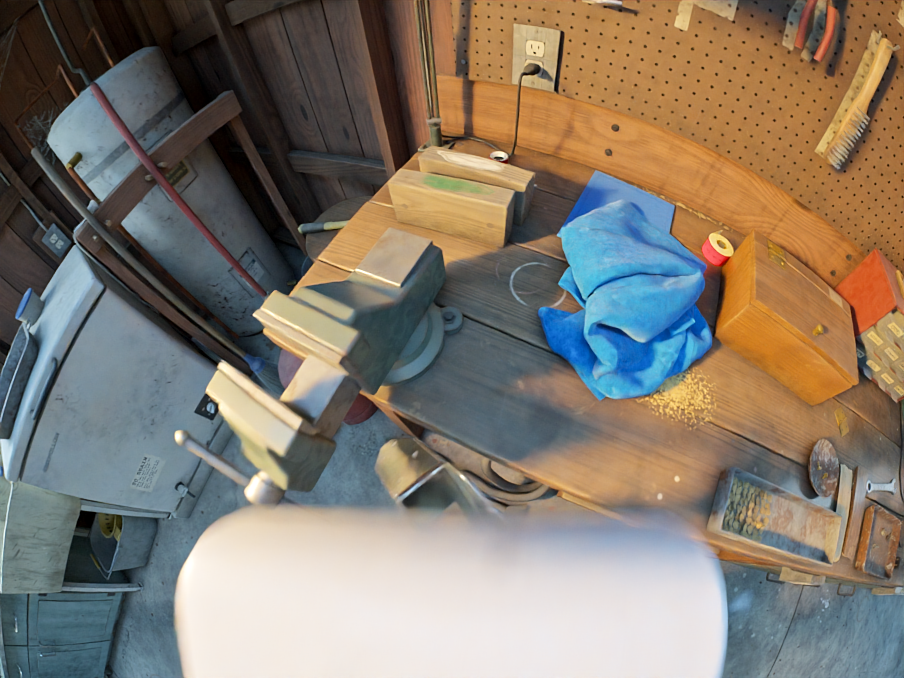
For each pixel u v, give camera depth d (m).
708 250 0.477
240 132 0.867
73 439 0.542
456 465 1.198
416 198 0.488
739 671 0.605
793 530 0.266
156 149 0.600
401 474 0.209
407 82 0.716
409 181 0.477
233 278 1.180
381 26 0.562
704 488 0.326
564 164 0.618
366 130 0.926
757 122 0.321
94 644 0.512
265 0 0.506
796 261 0.346
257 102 0.873
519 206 0.497
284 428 0.229
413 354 0.410
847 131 0.187
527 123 0.594
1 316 0.467
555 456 0.368
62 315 0.493
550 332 0.411
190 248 0.949
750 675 0.570
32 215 0.513
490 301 0.470
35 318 0.504
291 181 1.217
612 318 0.361
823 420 0.330
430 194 0.470
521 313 0.458
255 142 1.191
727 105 0.335
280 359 1.026
